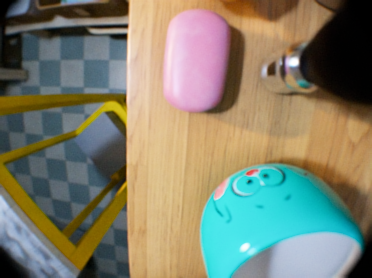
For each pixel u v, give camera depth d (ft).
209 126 0.634
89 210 2.559
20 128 4.000
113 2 1.993
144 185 0.707
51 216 4.484
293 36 0.546
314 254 0.497
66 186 4.216
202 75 0.502
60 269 0.914
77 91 3.678
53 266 0.916
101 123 2.917
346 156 0.612
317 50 0.264
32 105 1.447
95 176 4.075
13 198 0.909
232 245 0.354
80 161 4.027
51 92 3.733
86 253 1.070
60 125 3.881
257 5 0.536
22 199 0.950
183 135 0.650
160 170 0.687
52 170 4.157
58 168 4.127
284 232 0.311
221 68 0.499
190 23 0.478
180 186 0.694
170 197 0.708
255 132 0.625
